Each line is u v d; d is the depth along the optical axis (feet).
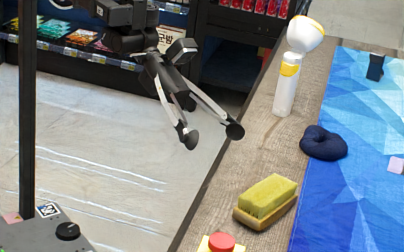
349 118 5.082
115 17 3.831
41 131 8.788
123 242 6.884
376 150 4.646
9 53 10.552
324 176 4.211
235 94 10.772
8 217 6.175
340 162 4.412
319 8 16.268
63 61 10.327
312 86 5.585
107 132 9.010
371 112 5.245
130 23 3.918
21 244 5.853
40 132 8.760
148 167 8.320
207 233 3.496
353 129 4.907
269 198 3.580
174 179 8.144
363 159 4.496
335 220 3.768
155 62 4.041
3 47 10.467
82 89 10.154
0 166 7.881
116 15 3.829
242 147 4.424
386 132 4.941
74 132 8.885
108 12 3.823
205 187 3.907
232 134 4.104
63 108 9.485
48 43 10.086
